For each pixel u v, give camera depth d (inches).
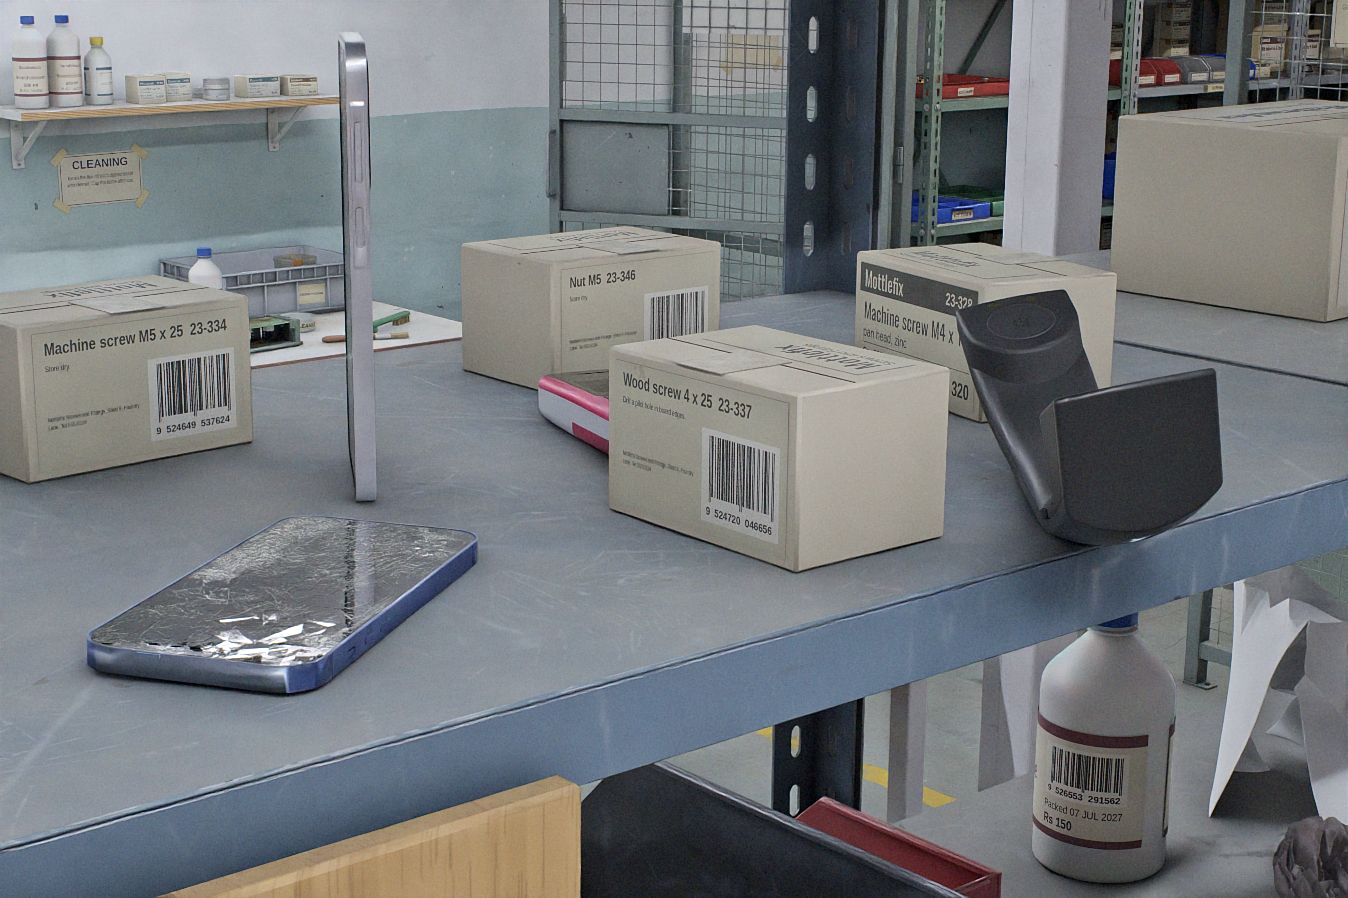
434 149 223.45
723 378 28.46
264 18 208.01
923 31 266.96
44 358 31.69
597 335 38.55
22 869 19.82
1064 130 117.36
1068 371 32.73
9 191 194.68
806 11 47.53
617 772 24.44
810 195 48.65
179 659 23.53
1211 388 26.17
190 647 23.82
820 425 27.69
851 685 26.74
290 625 24.64
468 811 22.43
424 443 34.64
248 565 26.87
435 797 22.81
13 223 195.48
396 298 223.82
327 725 22.59
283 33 209.64
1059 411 26.14
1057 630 29.25
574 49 232.74
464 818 22.26
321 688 23.66
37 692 23.45
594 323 38.46
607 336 38.71
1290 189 45.90
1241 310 47.25
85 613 26.10
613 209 228.66
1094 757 50.37
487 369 39.53
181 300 33.51
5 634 25.31
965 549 29.13
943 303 36.86
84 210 199.68
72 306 32.90
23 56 187.45
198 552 28.63
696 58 240.08
